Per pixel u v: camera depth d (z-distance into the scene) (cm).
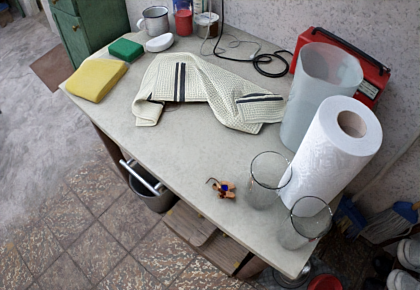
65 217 120.1
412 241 75.8
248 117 58.4
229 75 67.3
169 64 68.8
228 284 102.8
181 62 69.2
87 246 111.7
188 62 73.0
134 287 101.3
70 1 94.6
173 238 116.0
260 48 78.3
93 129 154.3
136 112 61.7
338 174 32.8
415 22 44.4
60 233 114.6
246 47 78.5
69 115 161.7
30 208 121.5
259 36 82.3
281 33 75.6
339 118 34.4
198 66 71.9
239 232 45.6
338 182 34.6
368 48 58.1
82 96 65.2
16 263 102.1
